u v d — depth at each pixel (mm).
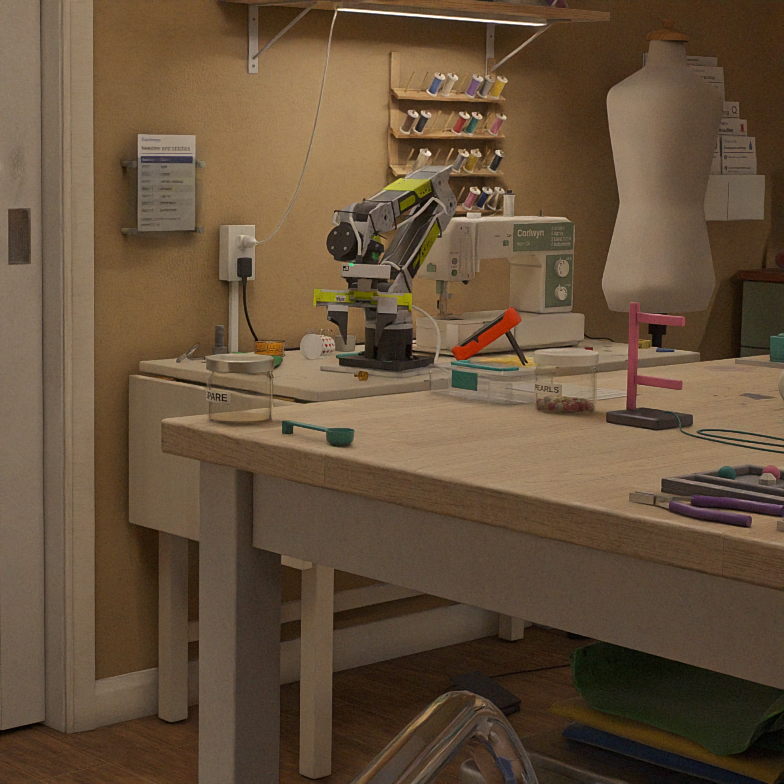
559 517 1544
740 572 1413
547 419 1986
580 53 4602
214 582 1946
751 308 5040
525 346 4083
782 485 1557
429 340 3989
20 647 3767
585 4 4595
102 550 3801
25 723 3794
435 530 1727
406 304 3583
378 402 2092
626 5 4697
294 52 3998
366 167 4170
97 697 3816
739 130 4878
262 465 1826
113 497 3805
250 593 1936
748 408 2096
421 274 3992
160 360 3805
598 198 4703
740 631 1480
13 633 3752
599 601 1586
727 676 1837
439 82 4217
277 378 3553
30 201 3673
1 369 3669
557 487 1596
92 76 3645
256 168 3962
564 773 1753
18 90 3628
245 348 3994
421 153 4205
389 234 4239
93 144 3683
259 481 1912
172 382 3670
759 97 5103
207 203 3885
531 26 4476
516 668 4307
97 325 3734
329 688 3524
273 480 1895
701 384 2299
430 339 3986
